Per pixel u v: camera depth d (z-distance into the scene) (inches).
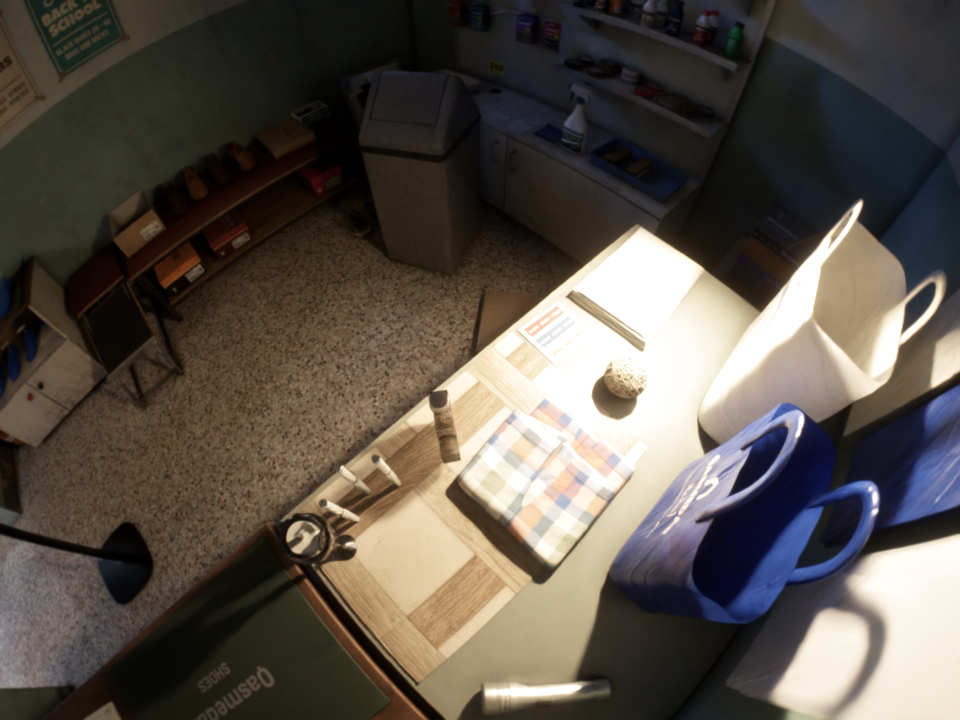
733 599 12.86
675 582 11.95
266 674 16.04
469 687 16.50
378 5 63.83
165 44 41.60
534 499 20.63
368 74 72.03
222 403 57.33
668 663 16.70
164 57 43.13
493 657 17.31
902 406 14.18
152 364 60.94
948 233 18.57
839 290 20.68
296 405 57.39
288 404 57.45
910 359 15.31
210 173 61.60
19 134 30.46
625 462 21.88
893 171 30.19
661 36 36.69
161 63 43.48
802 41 29.21
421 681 16.61
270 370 60.38
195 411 56.50
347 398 58.07
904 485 10.82
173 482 50.42
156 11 36.19
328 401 57.79
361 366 60.77
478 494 20.77
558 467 21.53
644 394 24.67
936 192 23.20
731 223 55.12
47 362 45.21
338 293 68.08
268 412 56.73
